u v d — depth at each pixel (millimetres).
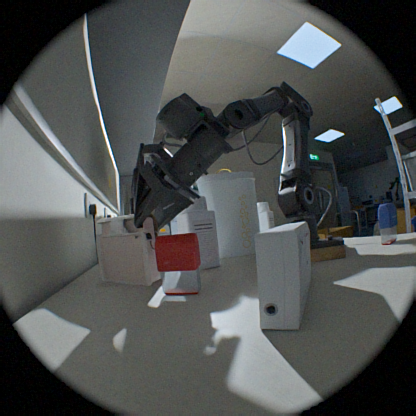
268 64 1816
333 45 1290
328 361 76
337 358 75
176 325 171
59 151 339
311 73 1883
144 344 132
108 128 859
